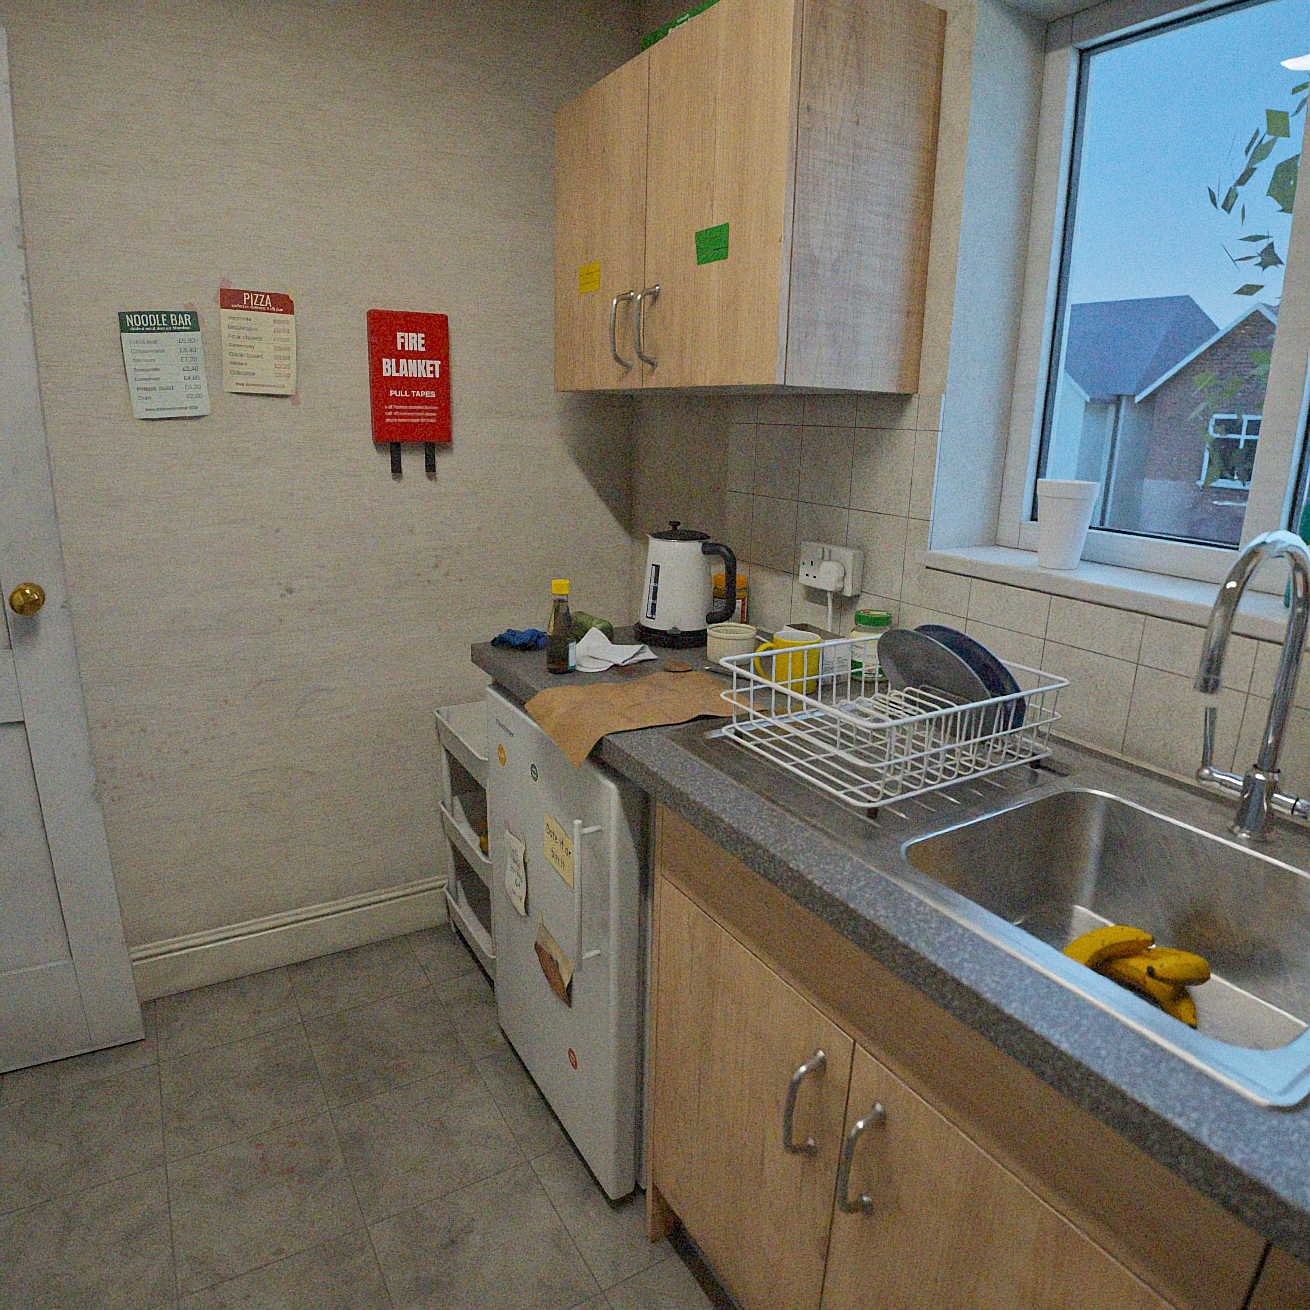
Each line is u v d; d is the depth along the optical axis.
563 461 2.212
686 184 1.425
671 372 1.534
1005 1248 0.739
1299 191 1.058
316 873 2.131
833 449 1.631
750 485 1.866
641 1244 1.417
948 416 1.415
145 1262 1.328
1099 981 0.699
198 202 1.659
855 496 1.596
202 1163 1.531
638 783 1.160
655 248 1.530
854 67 1.229
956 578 1.417
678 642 1.715
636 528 2.336
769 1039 1.031
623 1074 1.392
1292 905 0.888
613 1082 1.389
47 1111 1.620
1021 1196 0.719
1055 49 1.318
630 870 1.295
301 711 2.017
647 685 1.421
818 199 1.252
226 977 2.052
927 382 1.429
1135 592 1.153
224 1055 1.810
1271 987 0.907
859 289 1.332
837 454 1.624
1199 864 0.974
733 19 1.266
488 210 1.960
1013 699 1.137
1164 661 1.128
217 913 2.023
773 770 1.140
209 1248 1.364
